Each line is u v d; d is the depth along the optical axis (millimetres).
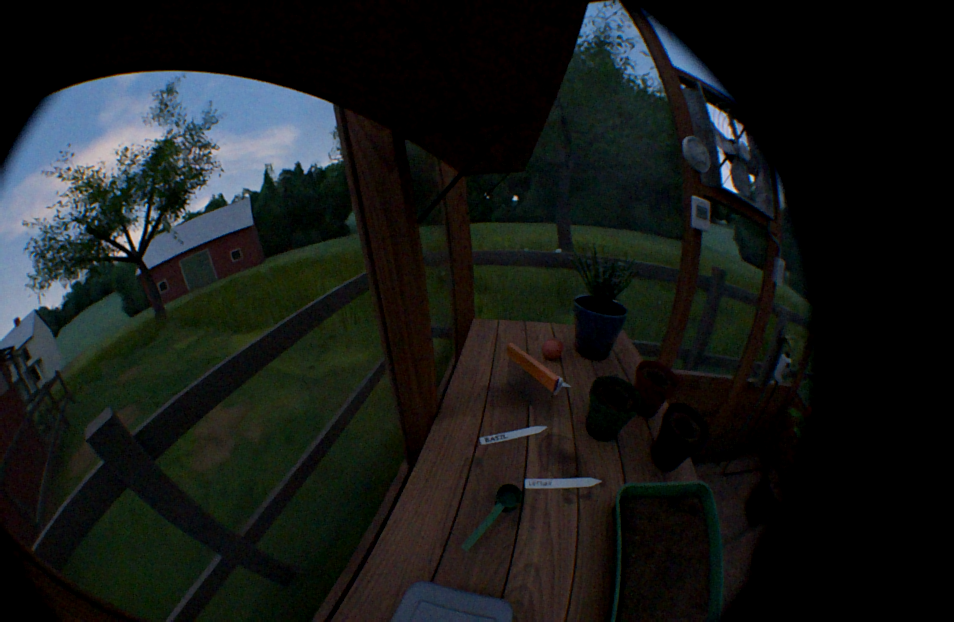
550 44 52
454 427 495
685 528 125
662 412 348
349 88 132
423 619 157
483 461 409
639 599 96
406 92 151
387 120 216
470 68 106
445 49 83
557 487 321
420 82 133
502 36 59
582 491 299
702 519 112
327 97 140
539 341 710
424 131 257
